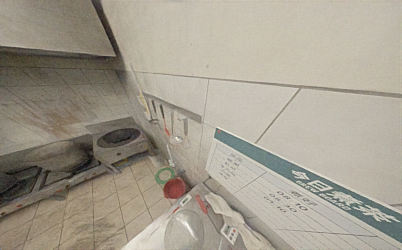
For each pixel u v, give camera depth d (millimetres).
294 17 129
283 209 294
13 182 1056
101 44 629
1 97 932
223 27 192
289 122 188
